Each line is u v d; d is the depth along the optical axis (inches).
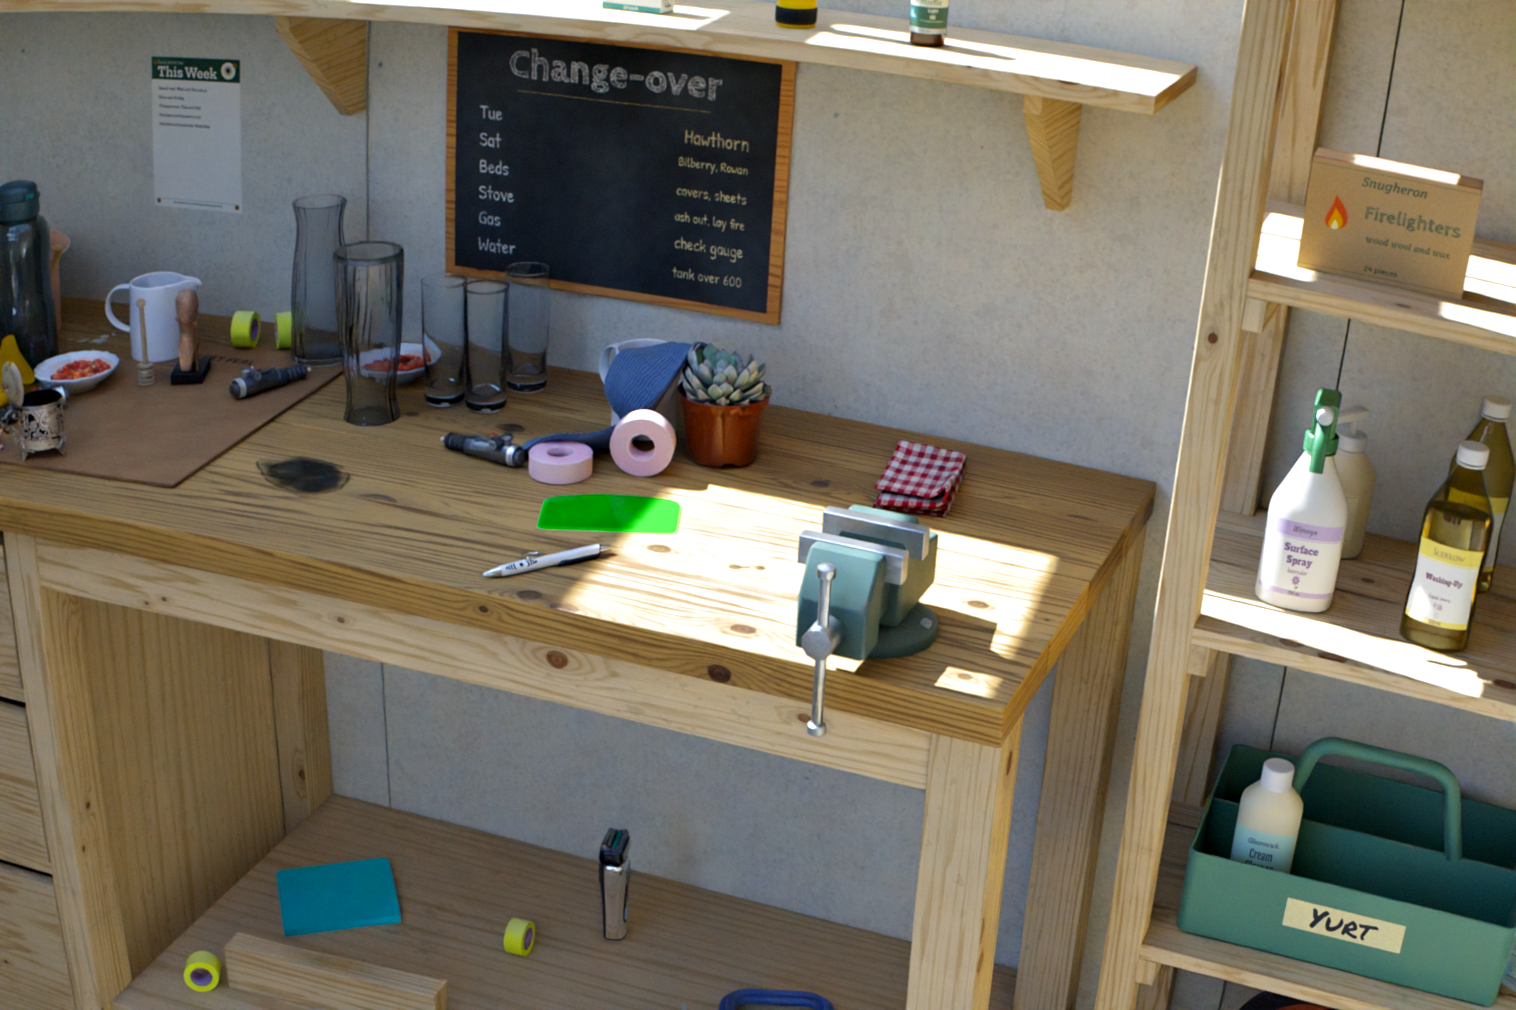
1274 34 67.74
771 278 92.90
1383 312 72.31
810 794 108.40
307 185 96.87
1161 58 82.67
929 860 80.50
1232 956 90.28
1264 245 77.05
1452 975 88.63
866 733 78.43
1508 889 91.25
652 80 88.94
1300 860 93.41
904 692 75.37
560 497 85.73
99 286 103.43
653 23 80.05
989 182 87.87
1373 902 87.77
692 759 109.35
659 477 88.42
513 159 92.91
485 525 83.11
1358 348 87.32
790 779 108.25
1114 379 91.37
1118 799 103.23
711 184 91.07
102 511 81.88
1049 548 86.12
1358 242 73.97
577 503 85.37
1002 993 108.67
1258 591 84.02
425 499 84.79
